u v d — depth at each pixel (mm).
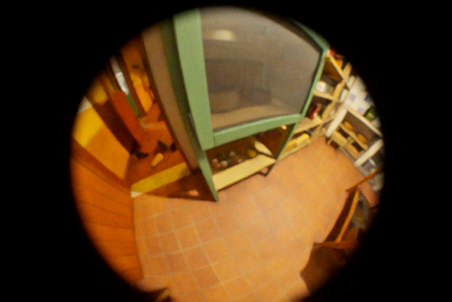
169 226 713
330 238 512
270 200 864
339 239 356
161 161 1176
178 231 694
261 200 871
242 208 834
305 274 370
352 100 840
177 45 81
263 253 575
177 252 573
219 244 645
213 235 692
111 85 693
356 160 993
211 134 269
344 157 1171
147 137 1550
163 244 599
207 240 664
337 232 522
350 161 1105
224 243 650
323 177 963
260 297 315
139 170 1087
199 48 98
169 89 402
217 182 675
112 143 815
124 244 413
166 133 1564
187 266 504
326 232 565
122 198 666
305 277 350
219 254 590
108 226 360
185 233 689
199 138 260
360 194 527
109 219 402
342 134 1303
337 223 582
